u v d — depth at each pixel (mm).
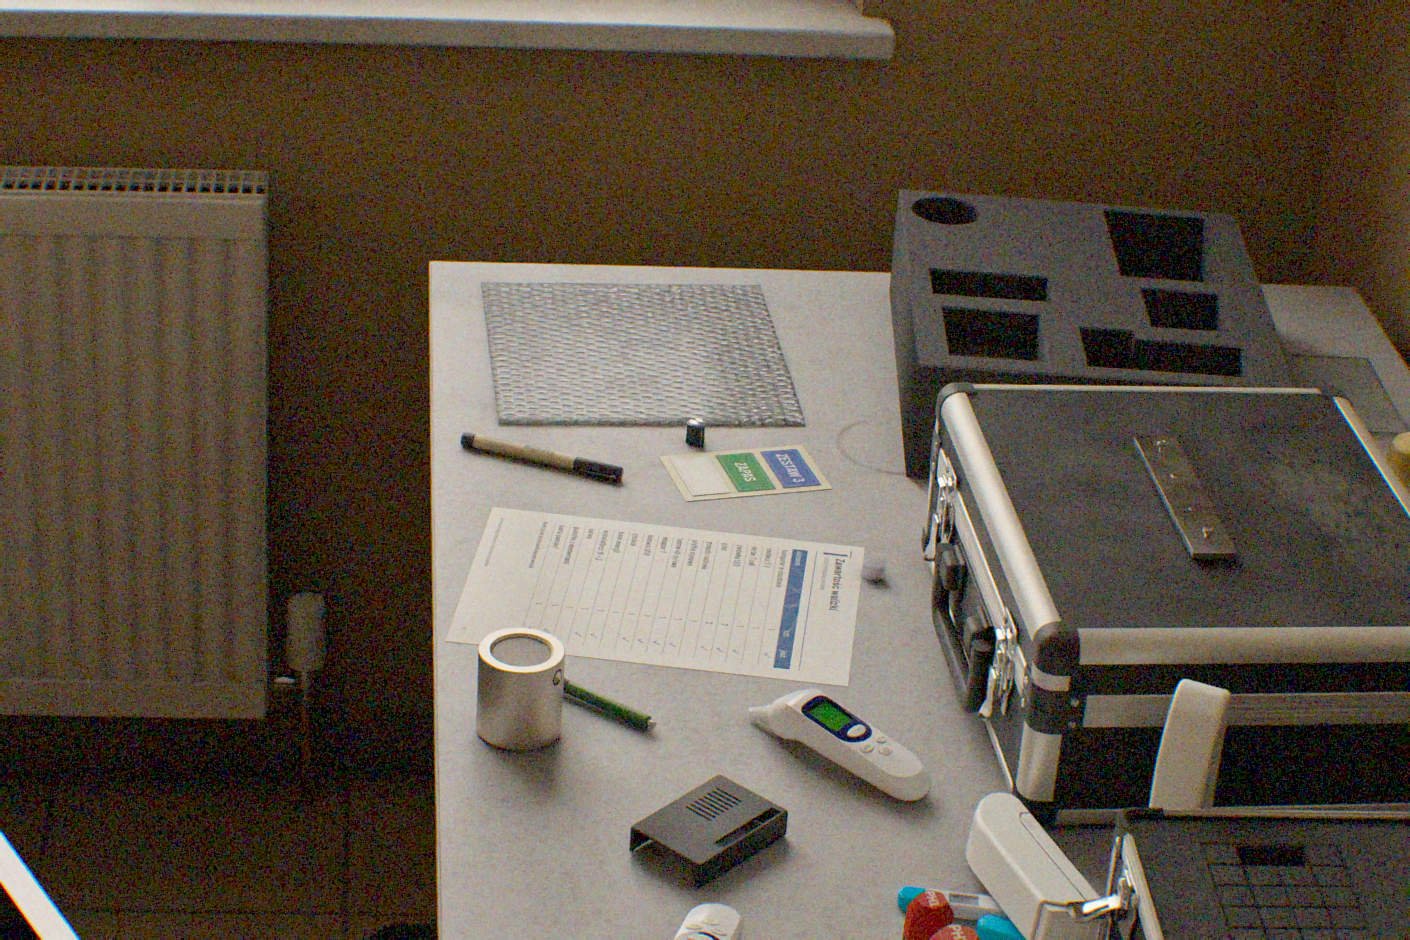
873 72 3029
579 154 3043
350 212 3051
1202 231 2746
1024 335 2535
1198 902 1797
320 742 3334
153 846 3209
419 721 3332
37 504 3067
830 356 2663
